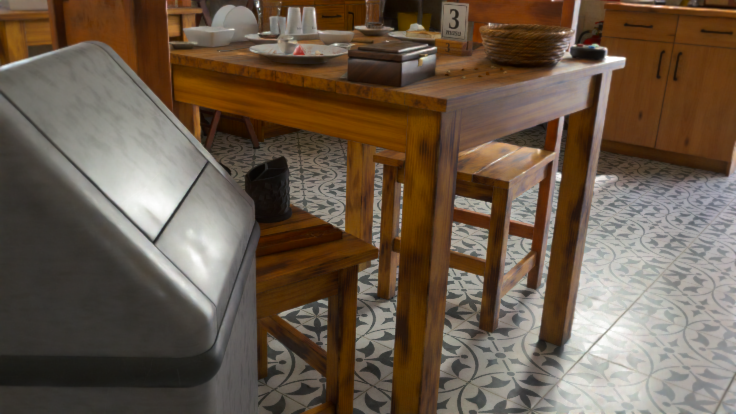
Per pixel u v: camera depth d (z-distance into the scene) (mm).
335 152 3657
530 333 1907
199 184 764
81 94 663
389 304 2039
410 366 1249
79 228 541
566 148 1694
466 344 1839
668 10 3436
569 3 1889
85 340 572
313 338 1839
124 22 951
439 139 1093
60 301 560
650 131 3652
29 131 542
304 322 1919
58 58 678
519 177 1772
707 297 2163
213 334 601
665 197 3126
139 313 566
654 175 3464
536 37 1366
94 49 767
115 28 982
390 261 2021
